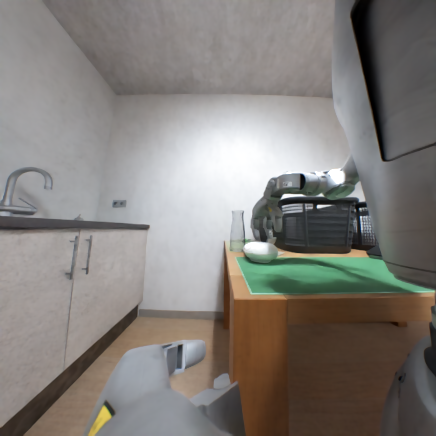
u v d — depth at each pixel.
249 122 1.246
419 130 0.052
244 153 1.203
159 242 1.099
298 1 0.720
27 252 0.399
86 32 0.843
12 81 0.623
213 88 1.234
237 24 0.818
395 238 0.069
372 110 0.069
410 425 0.066
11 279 0.365
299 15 0.772
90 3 0.724
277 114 1.259
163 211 1.133
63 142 0.861
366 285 0.208
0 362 0.339
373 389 0.545
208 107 1.267
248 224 1.119
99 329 0.651
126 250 0.856
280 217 0.336
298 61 1.006
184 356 0.127
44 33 0.728
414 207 0.058
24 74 0.662
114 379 0.060
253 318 0.169
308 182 0.274
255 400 0.156
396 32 0.058
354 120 0.082
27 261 0.399
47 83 0.759
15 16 0.614
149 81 1.168
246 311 0.170
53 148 0.808
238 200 1.146
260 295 0.181
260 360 0.162
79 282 0.559
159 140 1.220
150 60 1.011
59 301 0.484
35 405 0.425
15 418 0.378
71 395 0.506
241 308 0.170
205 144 1.215
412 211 0.059
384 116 0.064
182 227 1.115
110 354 0.693
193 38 0.887
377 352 0.720
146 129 1.236
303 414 0.472
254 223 0.404
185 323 0.961
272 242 0.524
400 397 0.080
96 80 1.070
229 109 1.265
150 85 1.203
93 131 1.071
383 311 0.169
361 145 0.079
